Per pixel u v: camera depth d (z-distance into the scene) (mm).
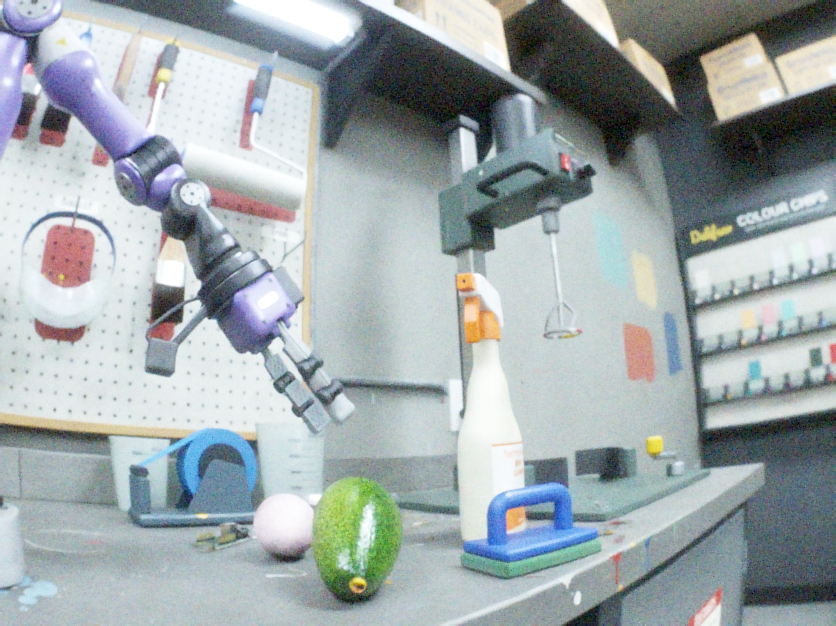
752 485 707
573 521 561
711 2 2046
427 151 1328
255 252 420
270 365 441
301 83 1060
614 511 541
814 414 1733
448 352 1232
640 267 2068
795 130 1969
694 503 546
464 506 493
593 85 1817
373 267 1135
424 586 344
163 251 762
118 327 727
